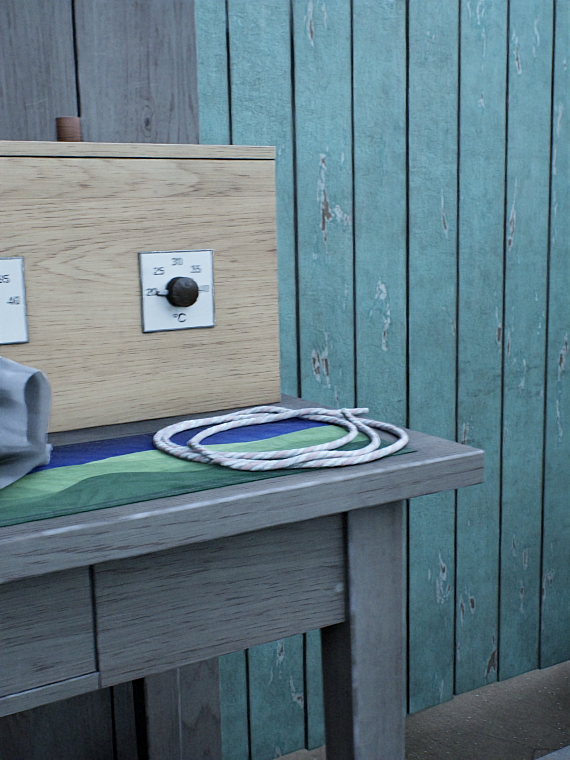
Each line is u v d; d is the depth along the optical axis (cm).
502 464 183.8
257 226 93.9
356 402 164.4
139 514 62.0
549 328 185.3
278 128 149.6
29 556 58.5
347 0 152.7
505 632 190.4
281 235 152.5
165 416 91.6
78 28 116.8
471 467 76.1
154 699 122.7
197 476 70.2
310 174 153.5
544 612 195.3
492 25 168.5
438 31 162.7
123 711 132.3
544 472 190.0
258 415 88.9
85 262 85.5
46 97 115.9
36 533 58.7
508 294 178.8
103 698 130.4
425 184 165.5
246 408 95.3
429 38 161.9
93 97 118.8
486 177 172.4
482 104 169.7
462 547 181.4
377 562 77.6
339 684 80.1
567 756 169.2
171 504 63.9
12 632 63.7
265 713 163.2
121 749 132.9
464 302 173.6
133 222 87.3
